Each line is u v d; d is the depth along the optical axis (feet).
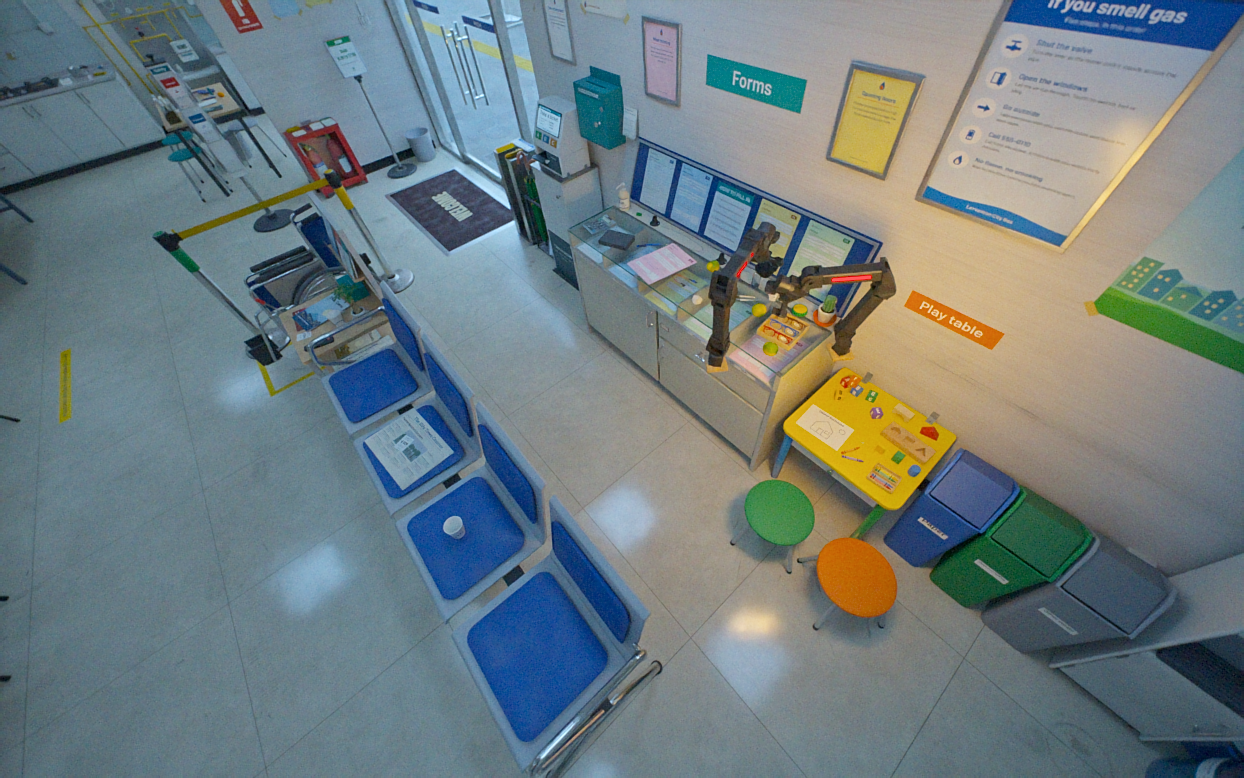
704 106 6.849
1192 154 3.528
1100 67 3.634
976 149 4.548
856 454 6.449
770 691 6.092
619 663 5.295
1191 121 3.446
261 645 6.885
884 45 4.682
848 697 5.993
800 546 7.260
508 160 11.243
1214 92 3.296
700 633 6.582
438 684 6.406
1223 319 3.879
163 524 8.286
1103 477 5.342
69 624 7.277
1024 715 5.754
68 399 10.472
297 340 8.709
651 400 9.302
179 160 15.282
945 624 6.442
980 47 4.129
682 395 8.631
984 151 4.507
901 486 6.104
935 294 5.695
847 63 5.037
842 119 5.387
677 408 9.131
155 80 11.588
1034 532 5.229
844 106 5.266
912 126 4.886
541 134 9.368
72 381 10.848
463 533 6.232
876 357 6.933
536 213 12.076
